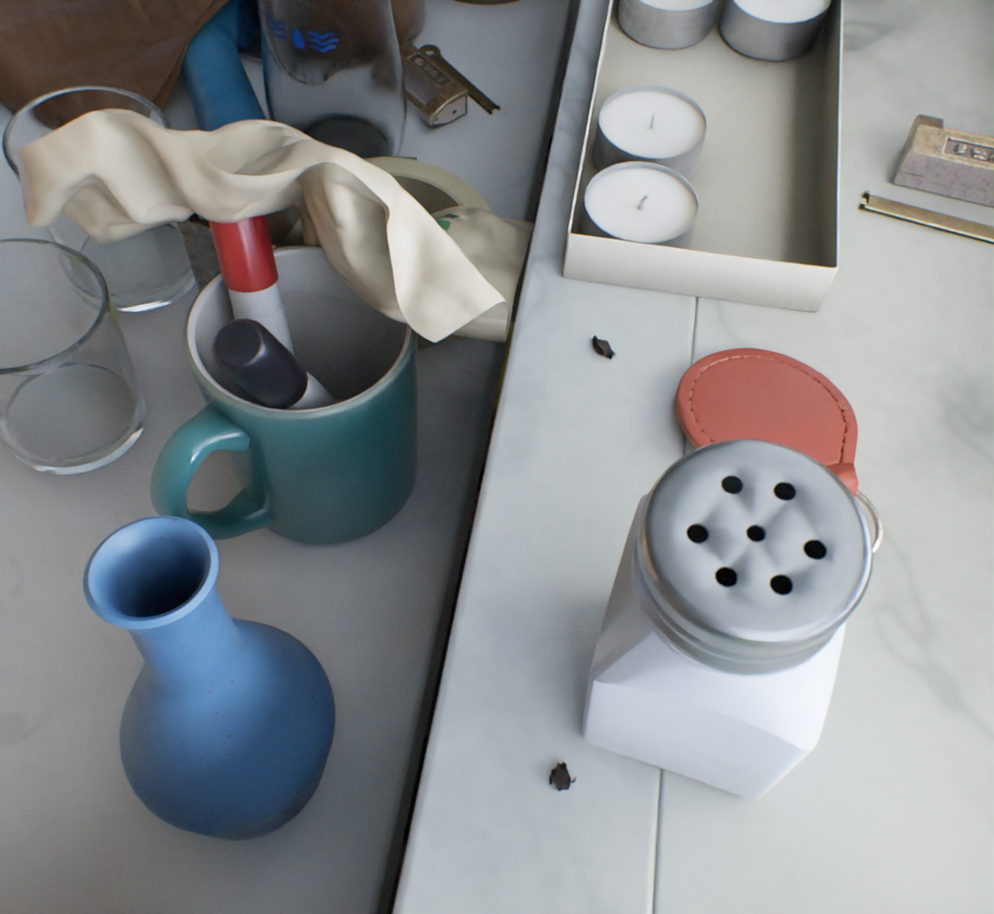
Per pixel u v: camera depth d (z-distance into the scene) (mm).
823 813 252
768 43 400
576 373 323
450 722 260
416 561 419
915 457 310
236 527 393
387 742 378
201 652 266
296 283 393
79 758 373
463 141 558
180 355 472
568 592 281
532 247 353
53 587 407
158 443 445
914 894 244
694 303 341
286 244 478
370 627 402
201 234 436
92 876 352
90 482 433
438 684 1141
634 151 357
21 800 365
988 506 302
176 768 301
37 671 389
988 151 362
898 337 335
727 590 175
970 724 266
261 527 403
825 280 327
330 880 353
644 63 405
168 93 528
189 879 352
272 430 347
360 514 403
